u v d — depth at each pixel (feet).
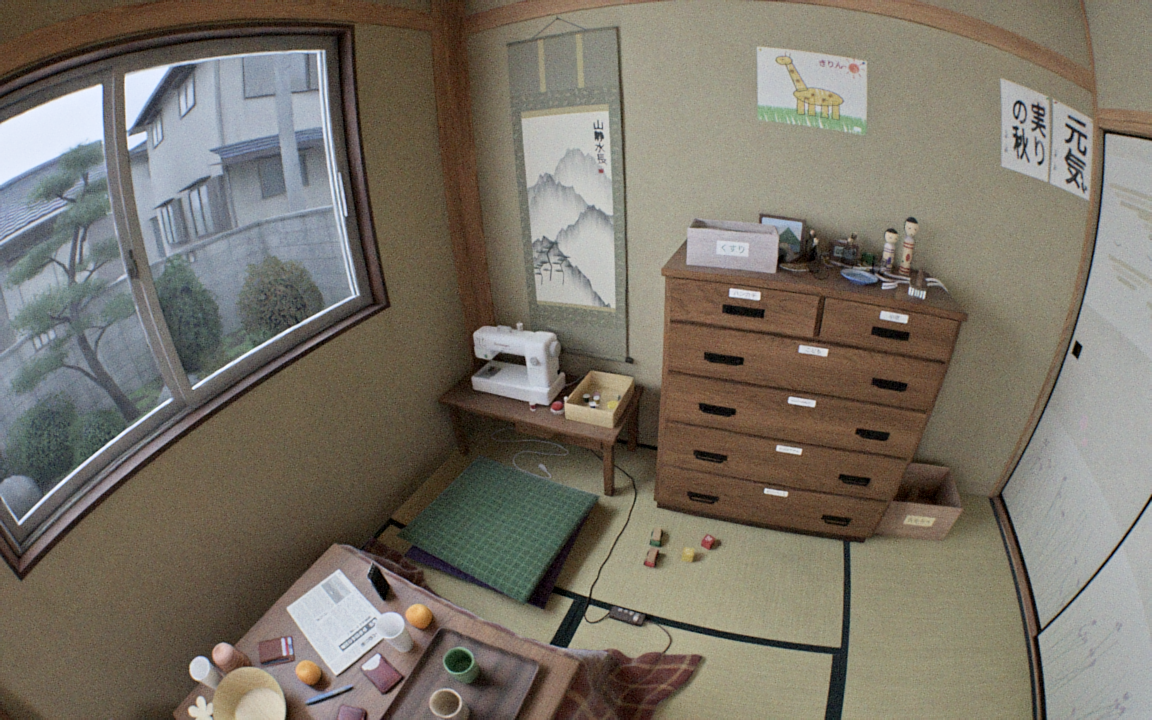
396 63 4.197
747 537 4.959
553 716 2.248
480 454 6.744
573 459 6.560
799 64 3.528
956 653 2.739
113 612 1.720
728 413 4.361
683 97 4.245
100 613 1.575
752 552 4.740
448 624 2.900
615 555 4.929
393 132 4.523
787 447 4.256
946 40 2.555
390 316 5.161
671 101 4.321
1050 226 2.818
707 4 3.559
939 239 3.706
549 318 6.352
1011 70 2.262
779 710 2.903
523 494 5.346
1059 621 1.969
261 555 3.536
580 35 4.248
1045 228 2.872
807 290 3.461
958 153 3.148
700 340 4.125
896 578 3.919
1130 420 1.759
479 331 5.990
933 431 4.684
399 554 4.816
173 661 2.199
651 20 3.889
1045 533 2.968
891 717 2.429
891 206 3.831
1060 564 2.435
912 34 2.737
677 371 4.444
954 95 2.849
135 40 1.356
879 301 3.205
